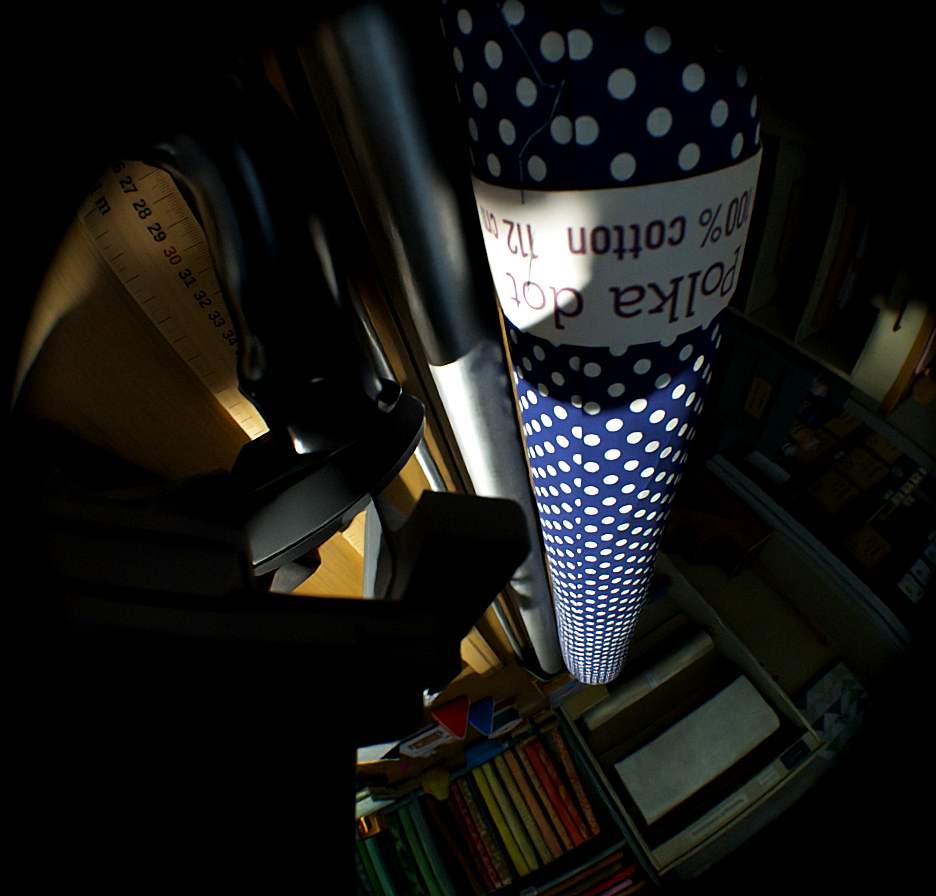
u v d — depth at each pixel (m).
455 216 0.137
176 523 0.054
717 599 2.618
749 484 2.586
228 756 0.055
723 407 1.647
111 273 0.140
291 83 0.129
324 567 0.312
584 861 1.705
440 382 0.194
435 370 0.189
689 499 3.055
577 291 0.114
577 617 0.338
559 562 0.274
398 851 1.869
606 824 1.971
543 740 2.301
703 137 0.083
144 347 0.164
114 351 0.158
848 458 2.571
